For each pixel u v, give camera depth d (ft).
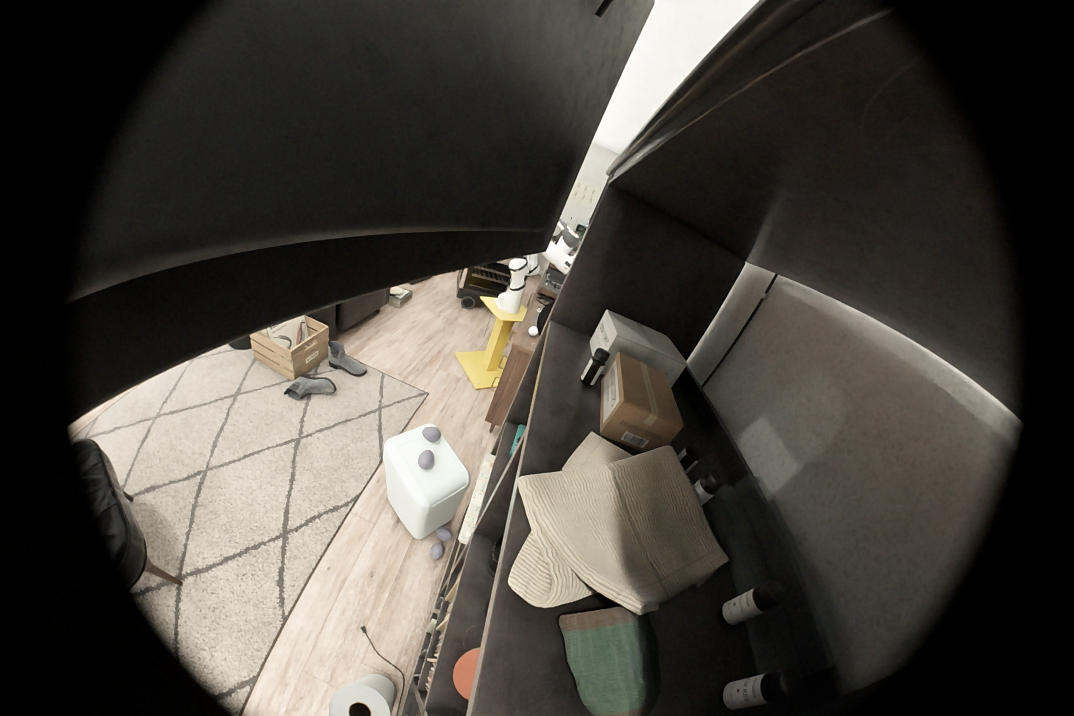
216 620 1.034
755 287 1.795
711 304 2.042
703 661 0.469
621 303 2.119
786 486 1.032
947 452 0.363
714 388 1.911
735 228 1.102
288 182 0.198
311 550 2.435
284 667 1.143
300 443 3.549
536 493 0.814
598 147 14.450
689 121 0.449
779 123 0.281
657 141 0.673
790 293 1.435
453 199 0.488
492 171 0.555
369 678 1.219
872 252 0.399
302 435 3.676
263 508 2.461
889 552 0.426
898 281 0.391
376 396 5.150
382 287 0.565
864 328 0.876
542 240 1.557
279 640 1.360
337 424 4.206
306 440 3.650
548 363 1.649
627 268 1.997
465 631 1.093
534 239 1.415
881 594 0.363
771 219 0.703
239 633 1.115
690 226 1.784
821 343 1.120
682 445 1.431
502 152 0.546
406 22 0.189
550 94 0.568
